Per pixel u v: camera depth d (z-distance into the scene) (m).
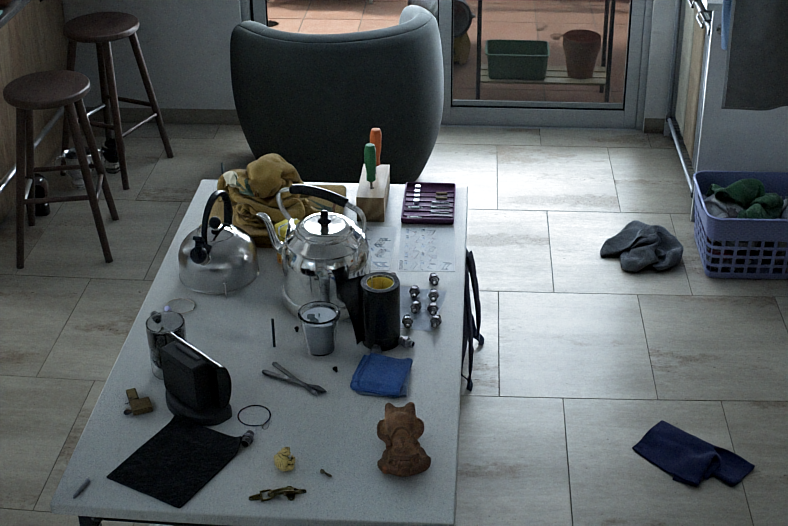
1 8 4.131
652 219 4.576
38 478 3.223
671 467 3.253
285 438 2.242
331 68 4.308
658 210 4.642
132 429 2.262
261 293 2.712
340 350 2.507
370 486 2.118
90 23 4.760
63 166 4.431
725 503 3.122
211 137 5.282
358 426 2.275
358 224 3.006
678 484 3.198
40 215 4.614
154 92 5.364
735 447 3.335
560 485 3.205
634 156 5.086
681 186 4.828
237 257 2.703
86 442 2.224
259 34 4.425
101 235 4.256
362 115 4.390
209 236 2.717
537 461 3.299
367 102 4.375
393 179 4.619
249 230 2.905
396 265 2.823
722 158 4.432
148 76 4.907
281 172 2.890
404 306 2.661
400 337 2.517
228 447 2.209
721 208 4.253
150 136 5.295
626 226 4.399
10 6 4.150
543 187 4.828
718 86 4.308
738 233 4.073
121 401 2.342
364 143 4.442
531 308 4.016
